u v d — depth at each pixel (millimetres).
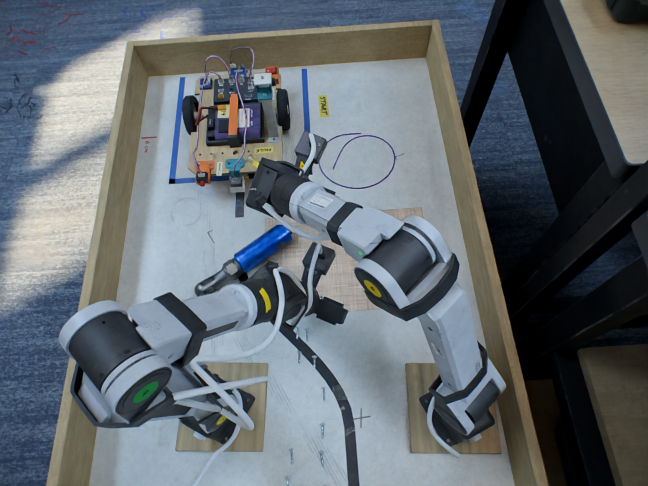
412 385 812
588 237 656
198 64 1146
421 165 1027
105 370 406
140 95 1109
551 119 919
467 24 1952
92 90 1862
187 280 927
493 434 773
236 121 985
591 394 840
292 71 1163
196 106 1084
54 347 1410
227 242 960
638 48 642
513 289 1036
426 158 1035
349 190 1005
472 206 874
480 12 1981
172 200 1009
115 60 1931
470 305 884
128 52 1077
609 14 673
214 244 960
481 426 700
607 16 672
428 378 816
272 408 816
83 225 1592
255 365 836
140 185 1029
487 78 1176
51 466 700
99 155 1720
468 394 618
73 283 1499
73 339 422
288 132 1079
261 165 665
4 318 1455
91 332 420
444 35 1928
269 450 786
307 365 846
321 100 1118
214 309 519
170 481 771
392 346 856
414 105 1102
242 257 896
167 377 442
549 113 926
